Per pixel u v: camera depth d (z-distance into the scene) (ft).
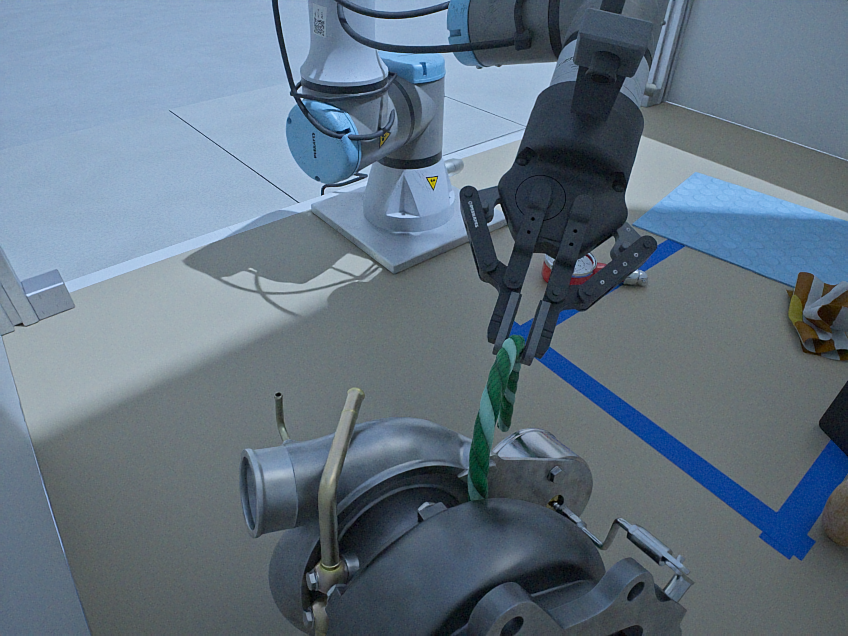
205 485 1.447
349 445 0.949
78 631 1.076
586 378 1.772
